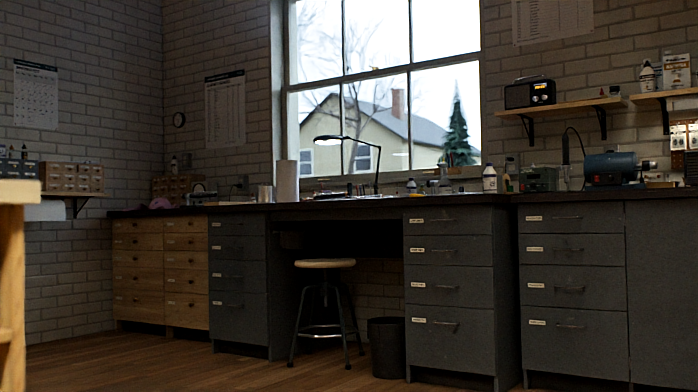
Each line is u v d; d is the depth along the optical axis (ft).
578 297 8.511
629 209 8.156
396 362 9.671
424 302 9.206
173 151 16.009
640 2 9.714
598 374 8.348
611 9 9.962
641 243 8.068
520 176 9.166
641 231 8.070
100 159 14.664
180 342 13.063
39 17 13.528
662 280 7.921
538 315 8.822
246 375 10.131
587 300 8.443
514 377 9.168
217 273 11.711
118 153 15.070
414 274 9.308
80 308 14.089
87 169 13.612
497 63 11.034
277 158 14.169
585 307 8.456
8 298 3.516
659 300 7.938
